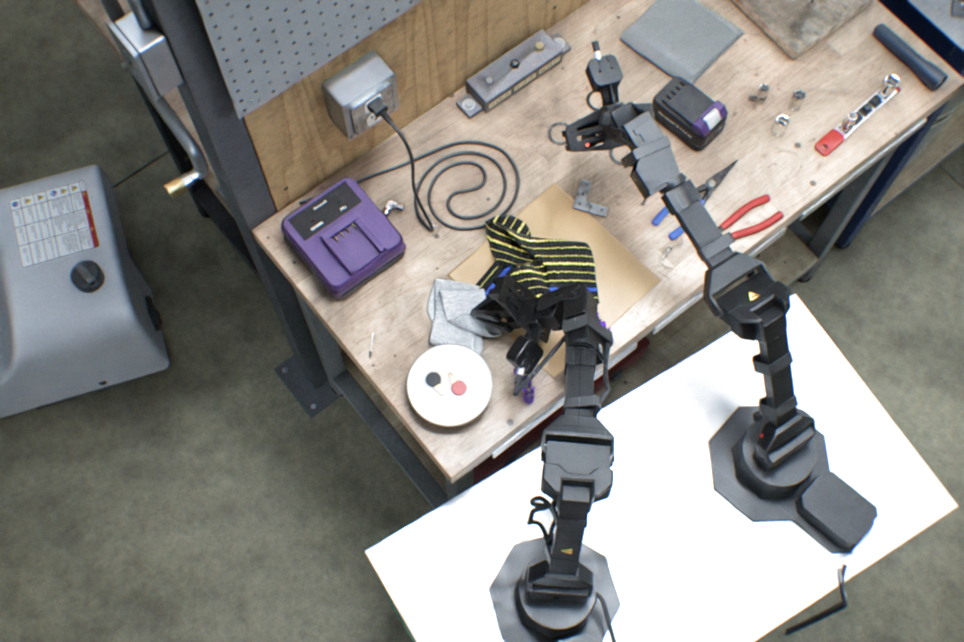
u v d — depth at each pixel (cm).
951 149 295.0
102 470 281.6
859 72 216.4
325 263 195.8
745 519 201.0
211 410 287.0
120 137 314.2
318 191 207.5
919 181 309.8
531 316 186.1
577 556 173.2
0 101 318.2
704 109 206.7
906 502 202.1
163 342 289.3
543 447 162.8
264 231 204.7
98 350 266.4
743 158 210.0
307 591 271.5
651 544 199.4
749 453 196.7
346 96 183.0
